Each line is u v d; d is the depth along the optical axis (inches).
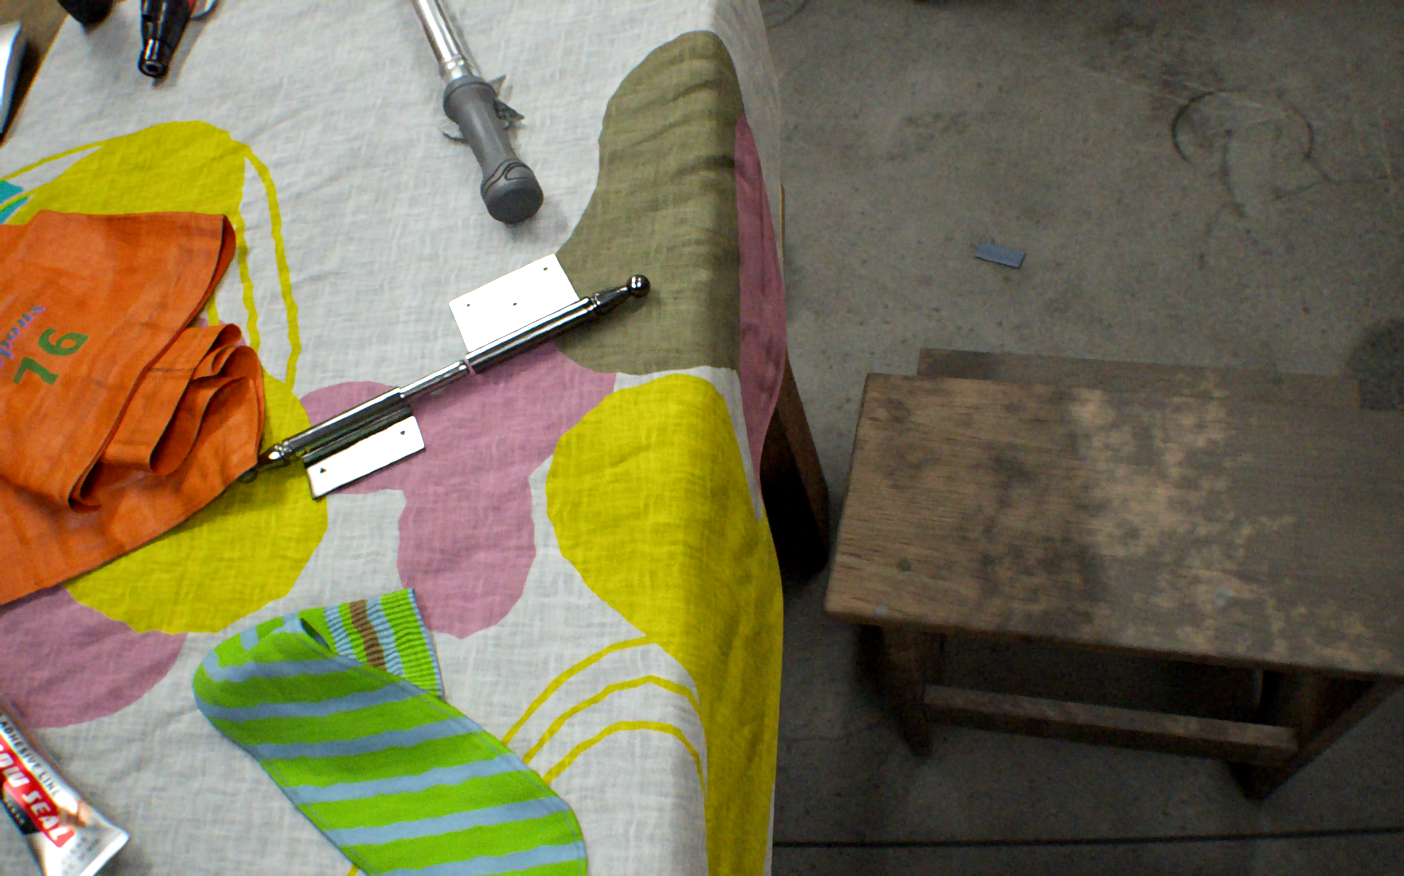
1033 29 62.03
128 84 24.59
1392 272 50.21
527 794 14.60
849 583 27.88
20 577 18.27
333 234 20.69
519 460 17.42
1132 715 35.33
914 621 27.13
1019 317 53.25
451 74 20.93
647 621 15.67
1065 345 52.02
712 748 15.74
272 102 23.03
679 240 18.82
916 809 43.57
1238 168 54.74
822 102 62.52
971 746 44.29
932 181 58.24
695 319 18.04
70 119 24.47
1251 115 56.14
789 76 64.04
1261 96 56.59
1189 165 55.43
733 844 16.63
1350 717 29.83
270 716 15.50
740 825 17.20
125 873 15.44
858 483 29.14
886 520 28.48
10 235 22.80
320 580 17.13
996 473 28.46
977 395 29.63
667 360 17.70
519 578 16.44
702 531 16.58
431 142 21.33
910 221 57.28
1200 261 52.65
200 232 20.74
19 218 23.14
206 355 19.19
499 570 16.57
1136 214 54.67
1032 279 54.11
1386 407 47.20
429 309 19.29
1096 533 27.15
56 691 17.17
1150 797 41.89
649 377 17.62
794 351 54.96
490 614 16.25
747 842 17.66
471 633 16.17
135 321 20.08
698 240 18.85
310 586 17.12
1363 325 49.27
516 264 19.36
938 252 56.01
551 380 18.02
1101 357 51.33
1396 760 40.45
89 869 15.11
